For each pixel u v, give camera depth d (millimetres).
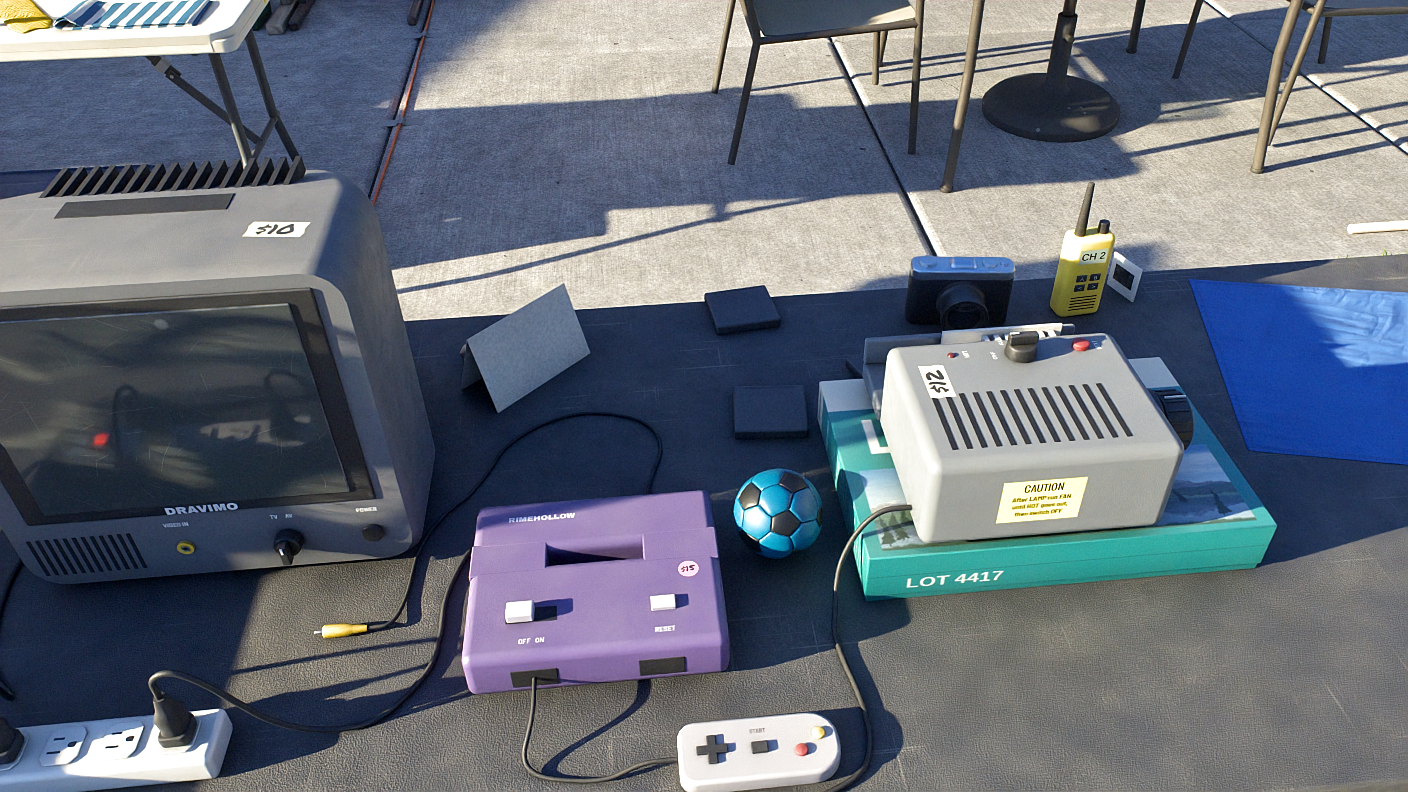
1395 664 954
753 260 2881
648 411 1238
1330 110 3564
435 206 3131
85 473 939
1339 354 1306
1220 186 3169
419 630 995
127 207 910
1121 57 3942
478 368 1268
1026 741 897
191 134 3523
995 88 3584
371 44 4153
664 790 866
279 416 921
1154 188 3165
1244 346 1321
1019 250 2905
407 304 2735
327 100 3724
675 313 1393
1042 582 1023
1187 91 3699
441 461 1175
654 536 1006
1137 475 936
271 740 906
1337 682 940
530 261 2890
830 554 1062
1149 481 943
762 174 3265
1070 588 1025
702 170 3290
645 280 2810
